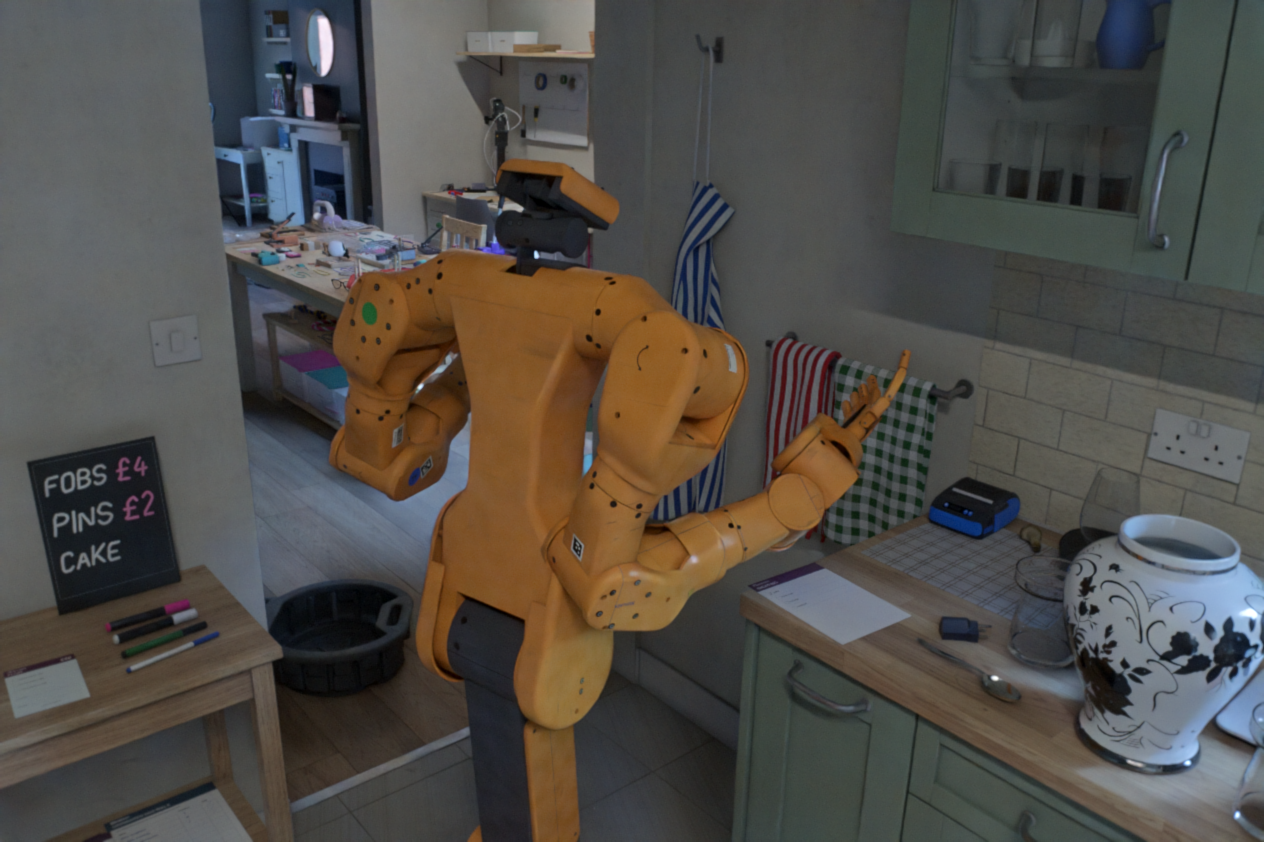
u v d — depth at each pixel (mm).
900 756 1476
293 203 9897
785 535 1335
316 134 8964
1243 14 1192
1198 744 1269
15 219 1697
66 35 1673
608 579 1164
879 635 1529
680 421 1177
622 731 2786
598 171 2655
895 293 2051
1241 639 1130
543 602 1263
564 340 1186
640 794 2548
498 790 1421
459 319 1276
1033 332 1830
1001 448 1927
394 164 7266
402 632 2941
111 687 1630
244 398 5357
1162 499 1710
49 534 1783
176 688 1647
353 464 1518
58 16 1659
